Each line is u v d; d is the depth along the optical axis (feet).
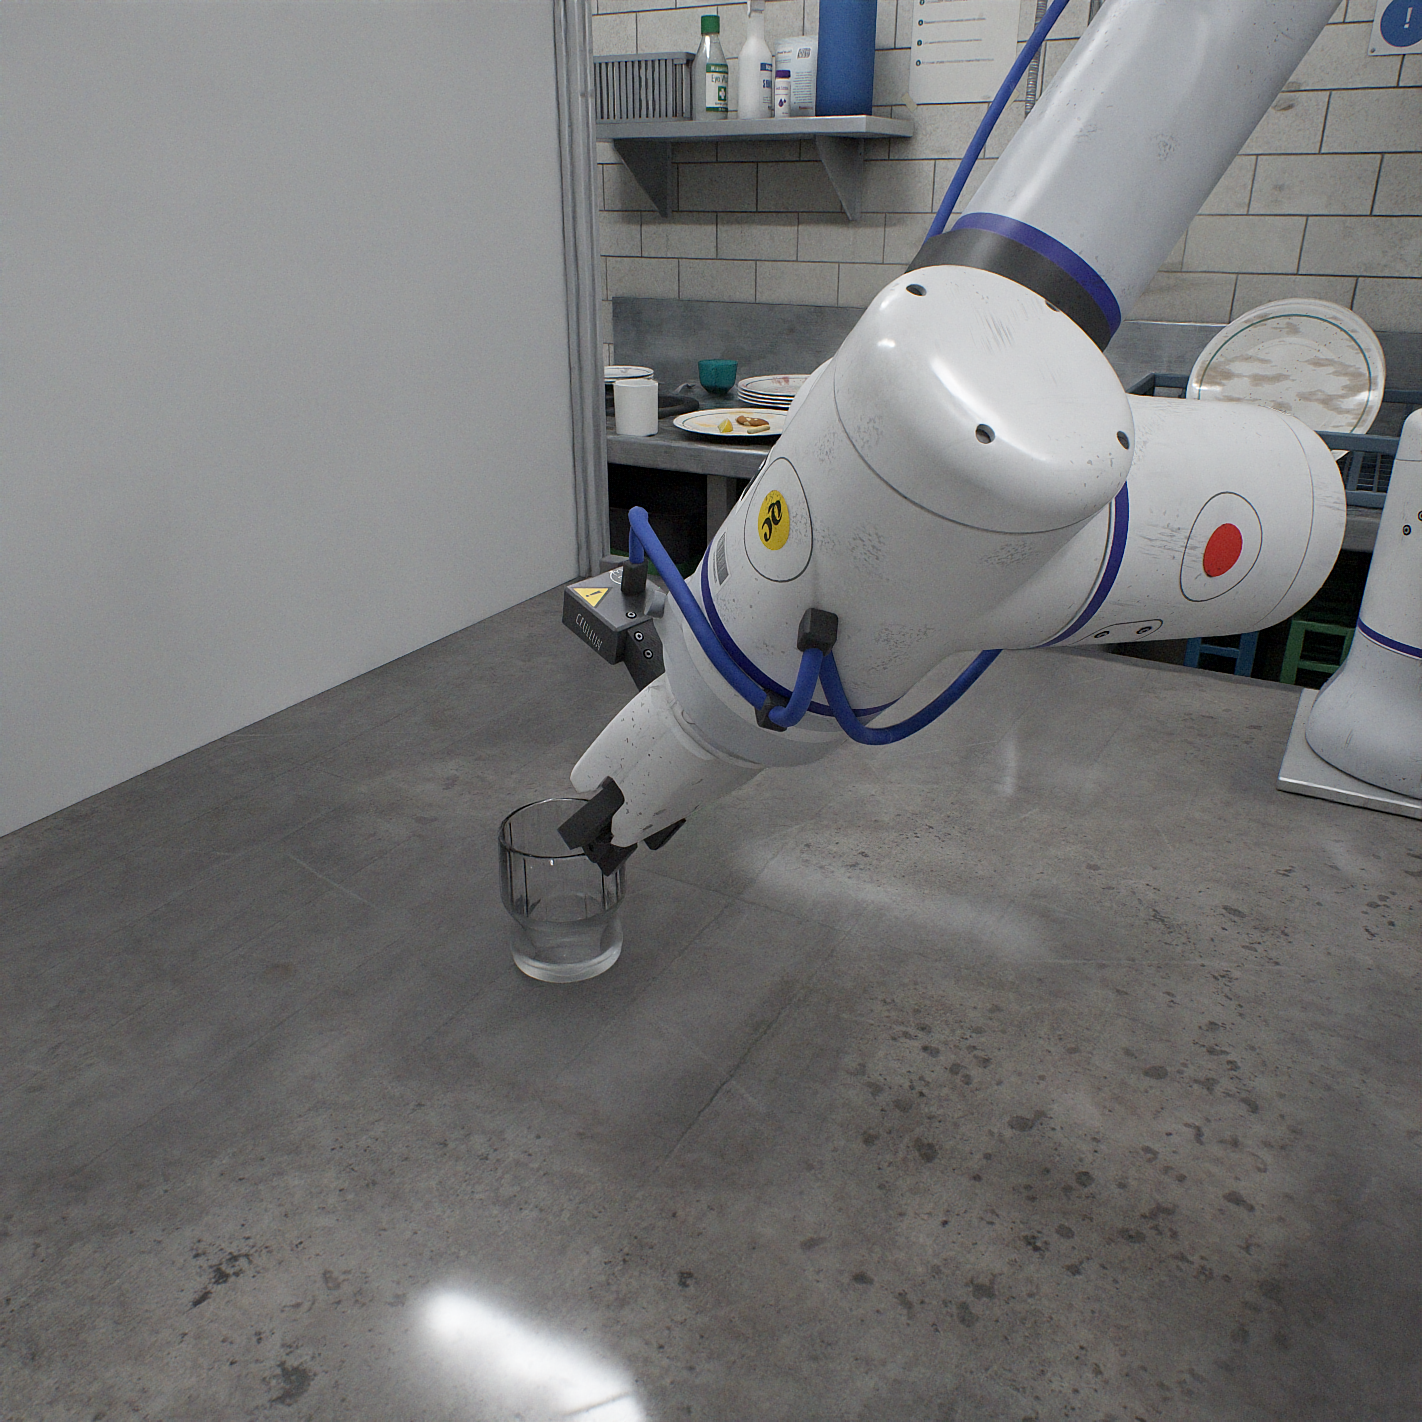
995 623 1.379
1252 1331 1.695
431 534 4.161
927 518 1.192
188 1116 2.094
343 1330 1.700
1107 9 1.895
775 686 1.466
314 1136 2.049
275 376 3.452
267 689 3.657
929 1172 1.970
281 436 3.513
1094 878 2.808
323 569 3.758
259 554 3.528
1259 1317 1.716
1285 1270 1.790
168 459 3.201
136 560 3.177
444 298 3.988
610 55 8.040
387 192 3.682
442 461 4.137
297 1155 2.009
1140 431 1.428
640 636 1.857
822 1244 1.837
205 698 3.461
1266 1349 1.669
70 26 2.755
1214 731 3.564
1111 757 3.403
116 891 2.767
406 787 3.244
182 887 2.782
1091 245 1.818
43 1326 1.708
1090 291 1.836
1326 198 6.898
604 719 3.656
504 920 2.653
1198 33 1.800
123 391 3.049
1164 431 1.449
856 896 2.739
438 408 4.067
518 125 4.136
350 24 3.437
